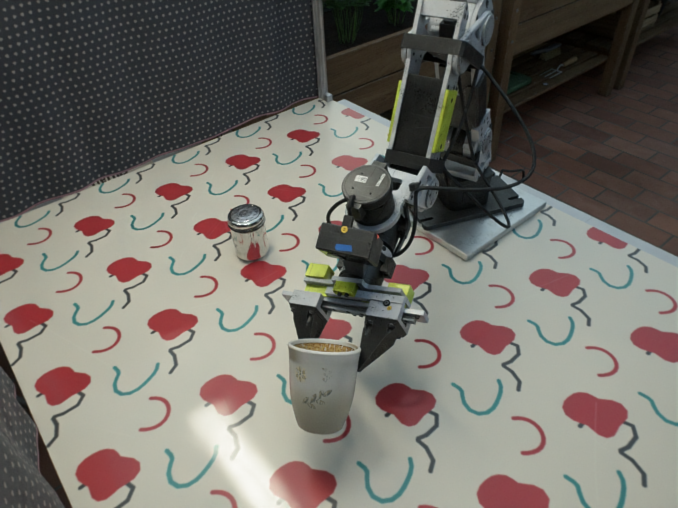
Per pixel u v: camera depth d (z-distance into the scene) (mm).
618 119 2965
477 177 948
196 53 1181
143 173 1203
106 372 781
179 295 897
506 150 2768
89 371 784
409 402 719
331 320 838
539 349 776
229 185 1148
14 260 988
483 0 705
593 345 777
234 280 919
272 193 1117
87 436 703
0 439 490
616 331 795
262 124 1358
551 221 1002
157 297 896
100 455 681
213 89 1254
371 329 625
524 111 3090
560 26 2498
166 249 992
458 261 929
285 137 1300
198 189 1142
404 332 634
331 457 664
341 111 1393
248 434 694
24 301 904
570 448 659
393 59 1907
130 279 933
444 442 673
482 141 904
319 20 1318
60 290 920
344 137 1286
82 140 1123
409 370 759
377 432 688
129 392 753
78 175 1140
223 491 638
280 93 1384
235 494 634
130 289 914
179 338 825
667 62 3525
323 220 1038
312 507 619
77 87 1062
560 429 679
